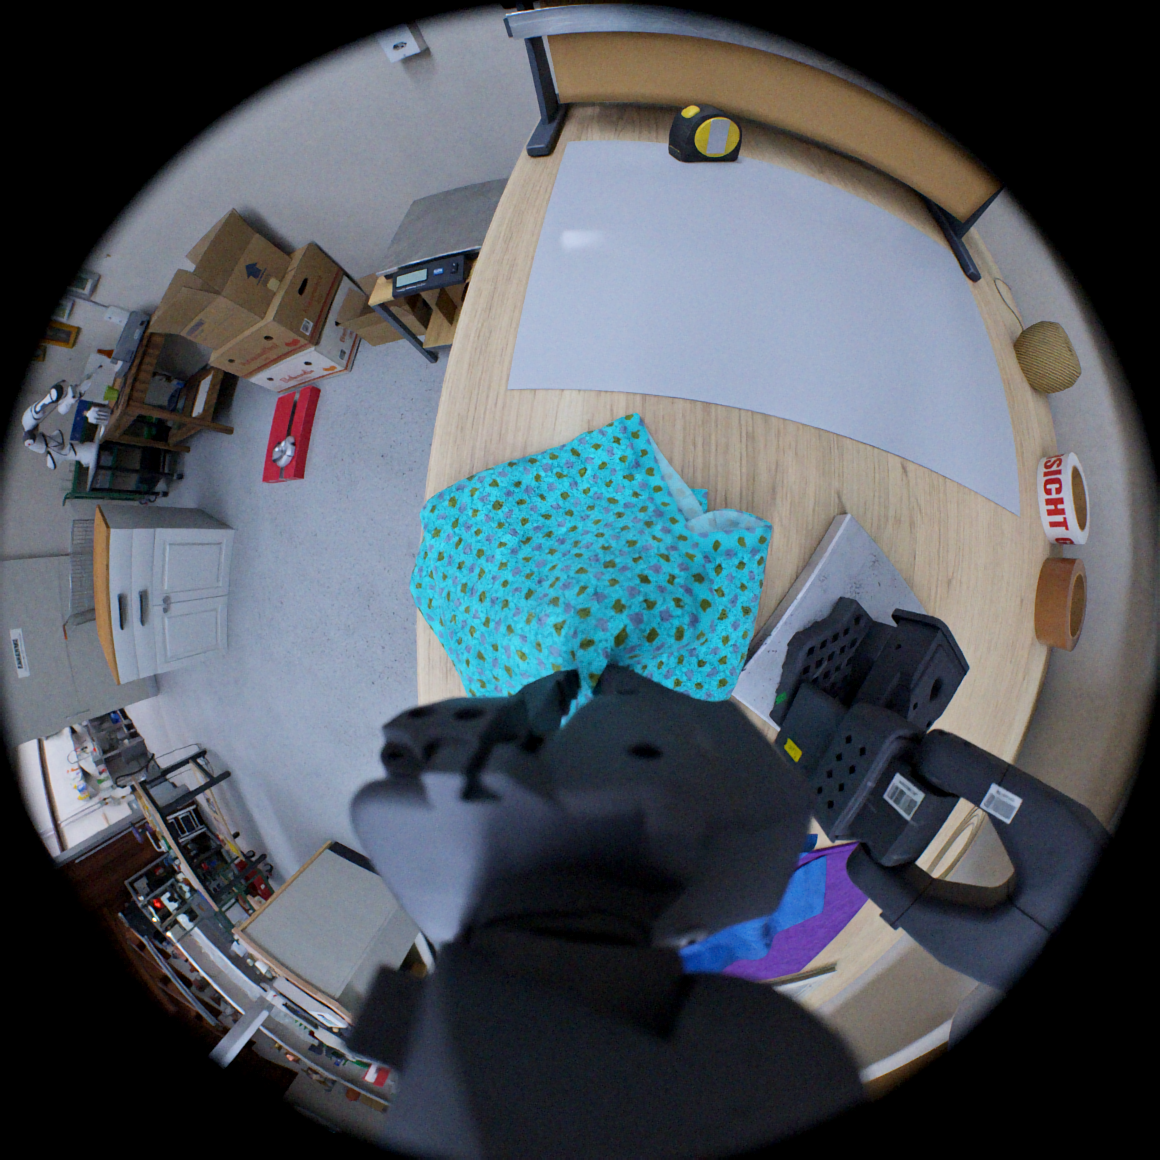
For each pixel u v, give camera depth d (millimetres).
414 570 198
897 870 55
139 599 714
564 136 157
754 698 184
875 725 89
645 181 162
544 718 89
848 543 168
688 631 132
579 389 195
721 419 187
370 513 1139
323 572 1192
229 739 1469
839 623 158
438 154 381
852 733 98
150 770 977
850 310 158
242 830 1661
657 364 187
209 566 1139
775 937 217
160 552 811
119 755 1717
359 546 1158
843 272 152
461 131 312
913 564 177
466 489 180
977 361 134
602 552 155
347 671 1223
